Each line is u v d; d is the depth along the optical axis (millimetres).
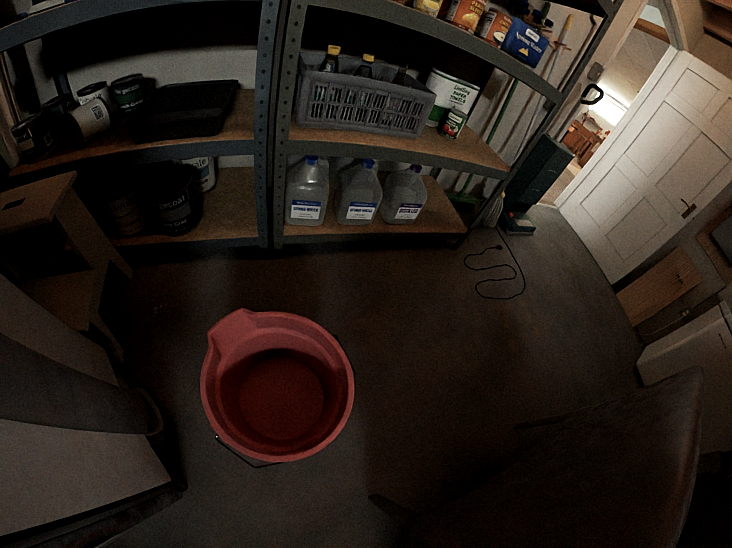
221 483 499
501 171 854
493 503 296
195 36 549
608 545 84
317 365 691
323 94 609
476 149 894
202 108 568
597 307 1396
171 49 550
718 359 524
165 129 466
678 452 118
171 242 755
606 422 345
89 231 494
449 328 997
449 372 882
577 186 1892
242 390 677
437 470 655
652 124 1018
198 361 690
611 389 989
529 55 555
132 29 424
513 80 935
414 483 619
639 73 1769
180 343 702
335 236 968
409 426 735
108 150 431
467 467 672
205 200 898
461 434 744
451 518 301
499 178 886
